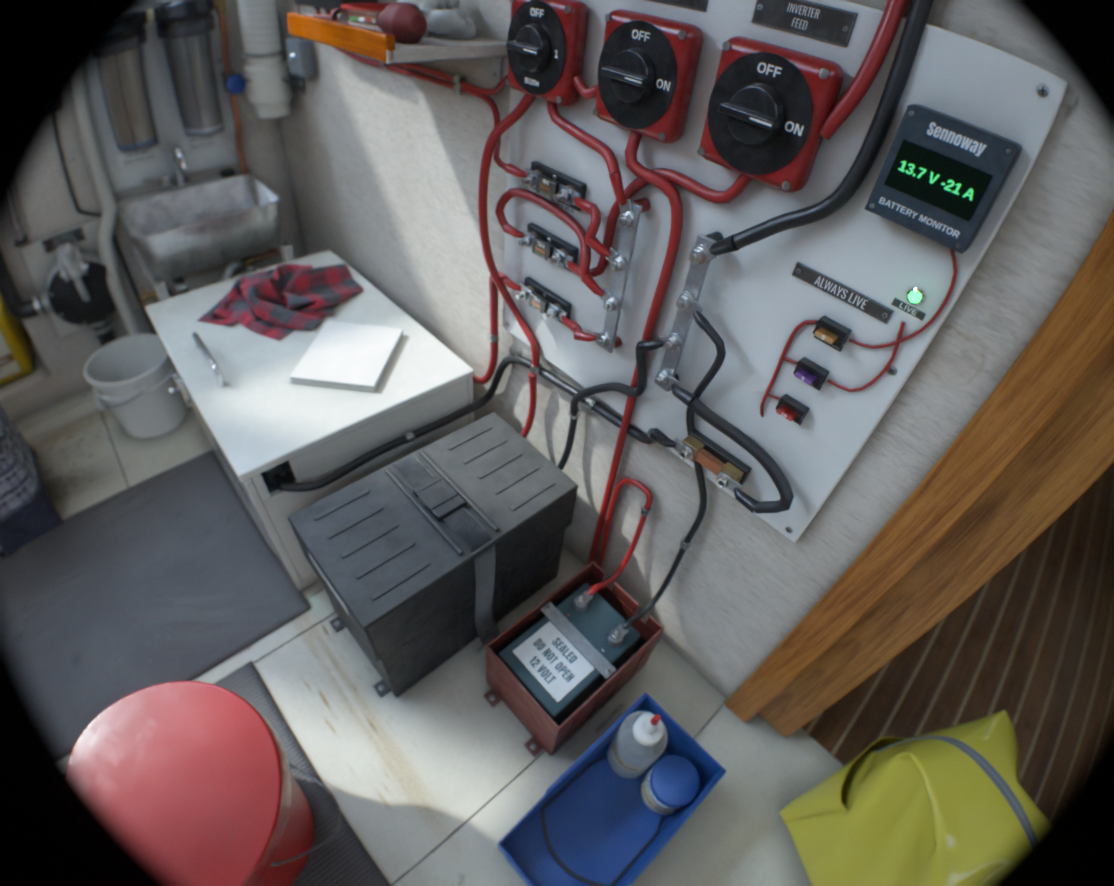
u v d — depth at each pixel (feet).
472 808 2.554
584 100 1.939
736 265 1.803
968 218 1.190
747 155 1.500
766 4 1.342
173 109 3.578
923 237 1.348
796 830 2.500
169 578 3.189
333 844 2.335
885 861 2.068
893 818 2.070
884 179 1.293
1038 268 1.205
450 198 2.912
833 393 1.749
